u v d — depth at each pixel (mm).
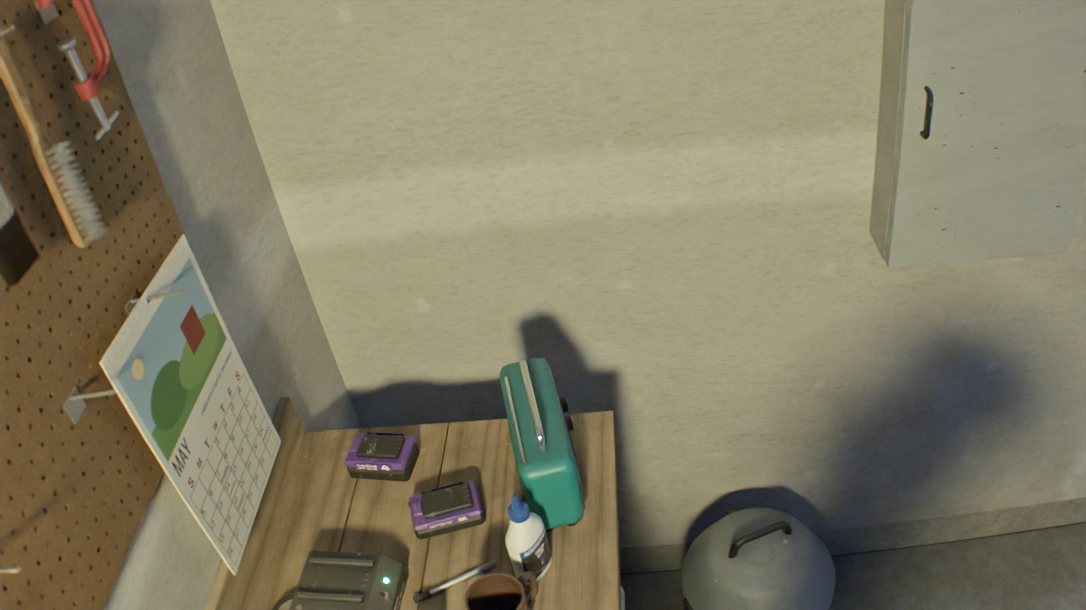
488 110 1413
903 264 1437
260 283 1439
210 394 1125
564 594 1189
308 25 1316
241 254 1372
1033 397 1812
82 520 848
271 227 1501
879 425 1872
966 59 1191
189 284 1092
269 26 1316
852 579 2122
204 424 1099
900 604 2036
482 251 1597
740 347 1732
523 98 1398
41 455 792
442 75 1373
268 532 1329
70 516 827
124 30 1030
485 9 1300
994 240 1397
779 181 1485
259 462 1254
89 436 881
